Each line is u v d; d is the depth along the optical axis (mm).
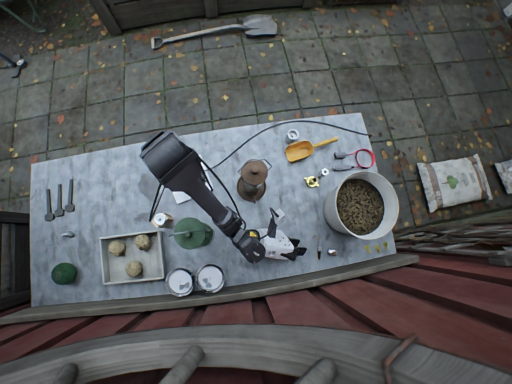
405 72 1930
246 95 1865
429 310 374
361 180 765
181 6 1873
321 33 1999
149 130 1806
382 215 741
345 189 752
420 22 2052
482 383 135
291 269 808
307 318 463
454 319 327
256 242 610
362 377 189
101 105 1856
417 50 1981
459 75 1933
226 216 598
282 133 905
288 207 850
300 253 741
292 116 1830
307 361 233
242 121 1820
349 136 905
